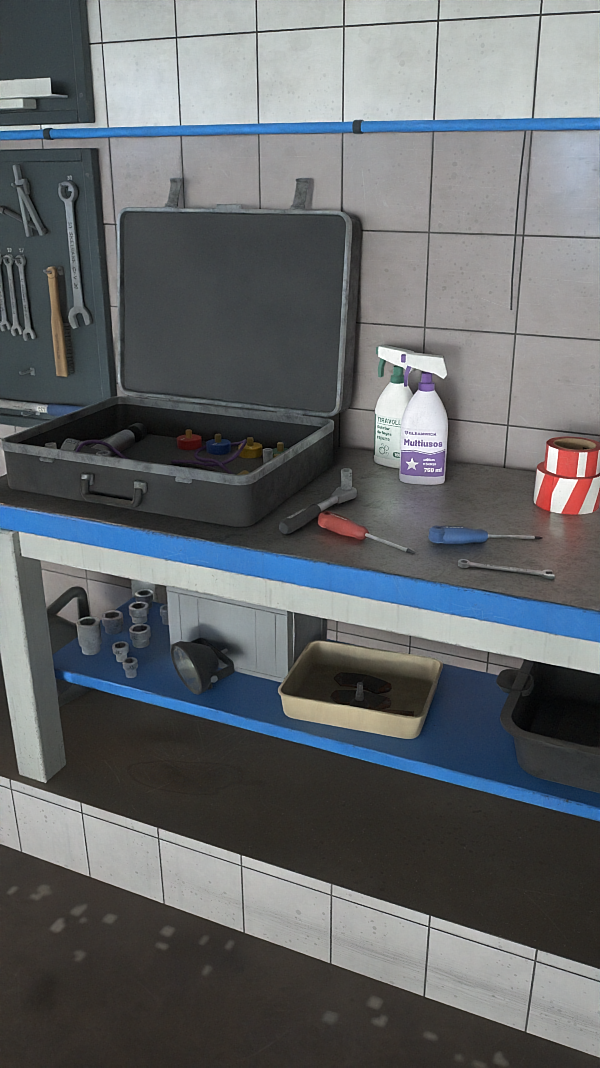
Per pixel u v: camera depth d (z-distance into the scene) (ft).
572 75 5.601
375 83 6.101
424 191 6.222
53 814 6.748
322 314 6.495
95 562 5.851
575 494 5.702
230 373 6.908
